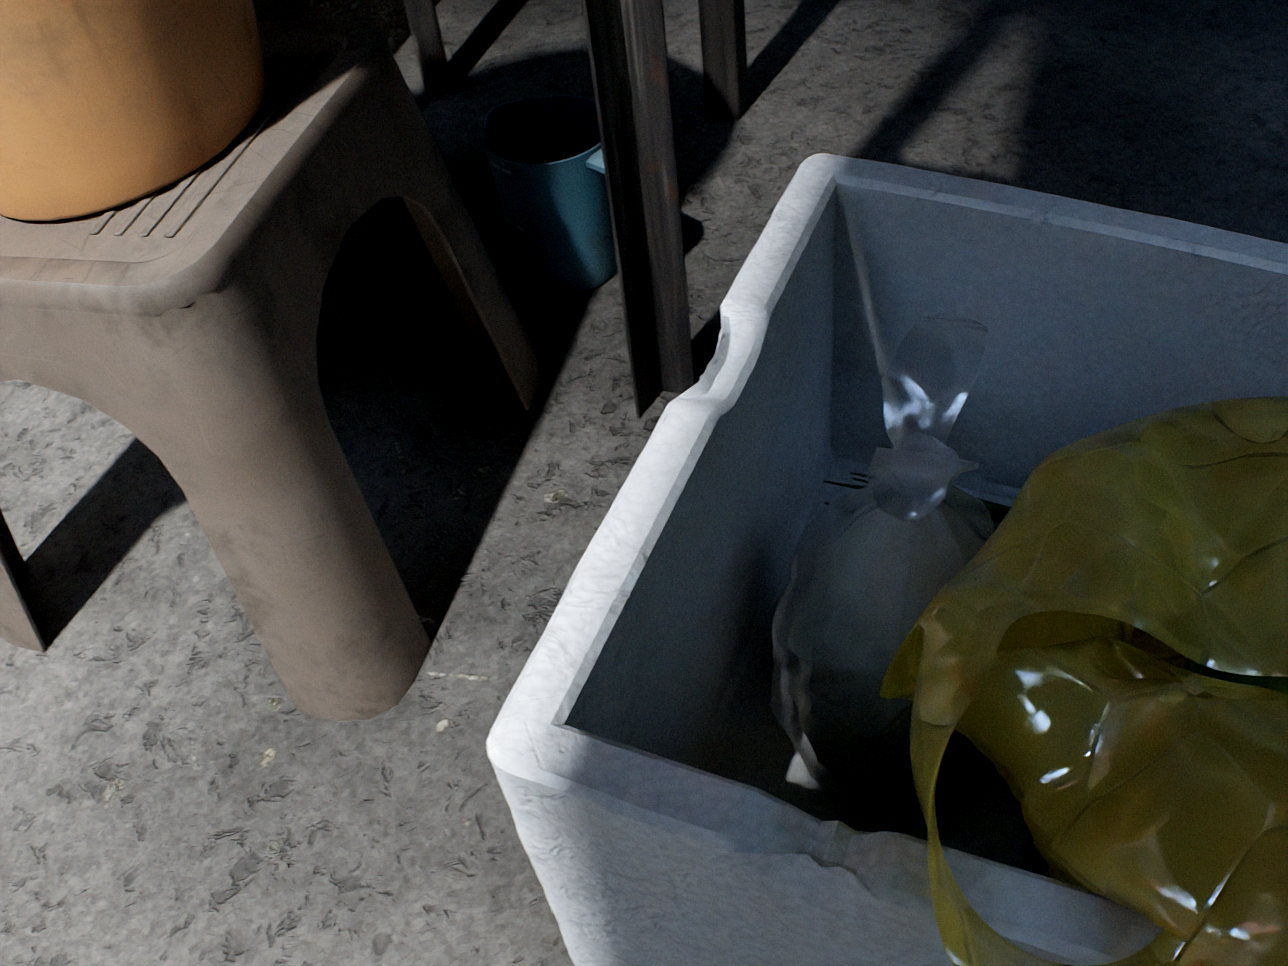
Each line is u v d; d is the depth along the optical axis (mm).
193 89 474
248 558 542
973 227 523
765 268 494
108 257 468
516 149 817
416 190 607
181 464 510
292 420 516
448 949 529
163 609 677
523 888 546
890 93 968
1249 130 899
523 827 389
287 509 529
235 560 546
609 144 596
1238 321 498
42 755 617
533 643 638
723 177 905
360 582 576
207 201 486
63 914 553
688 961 425
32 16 405
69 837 582
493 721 608
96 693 641
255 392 494
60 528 729
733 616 547
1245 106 923
